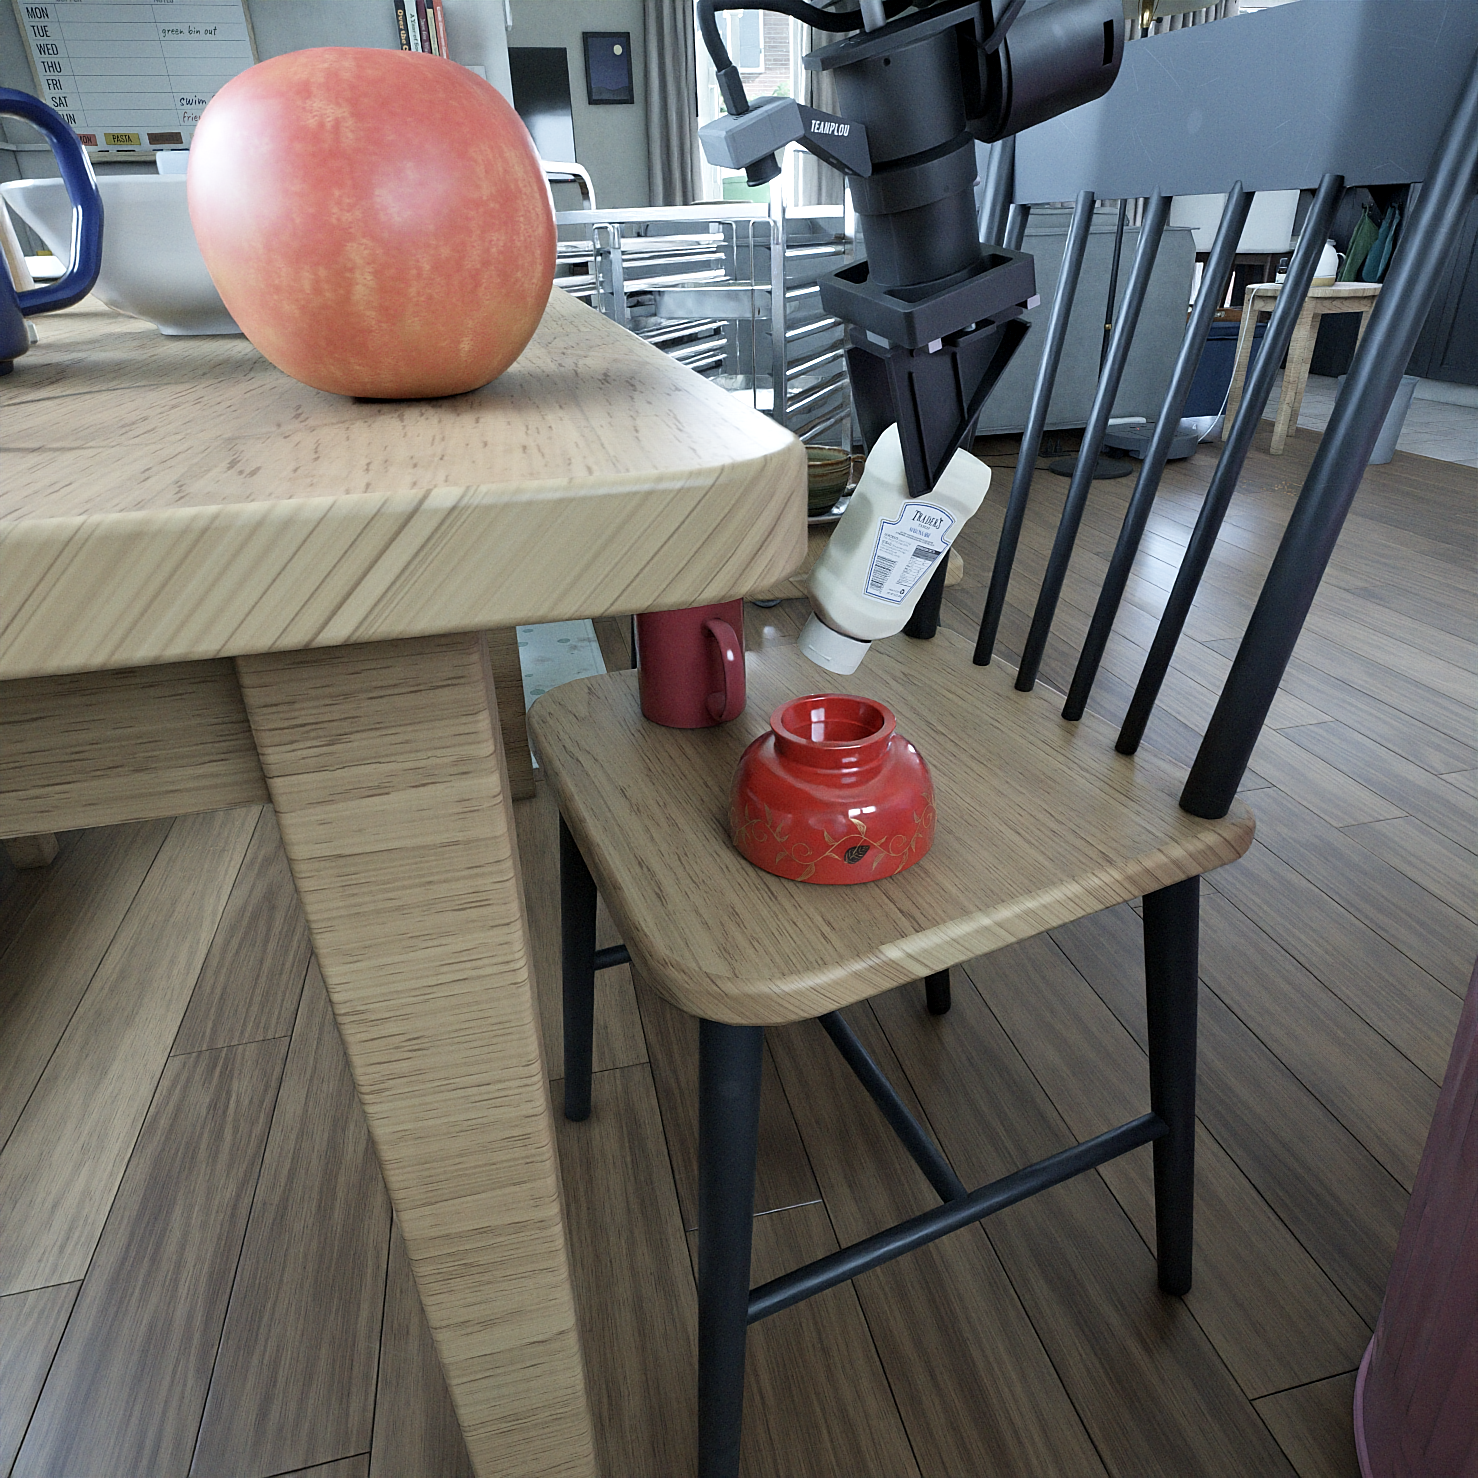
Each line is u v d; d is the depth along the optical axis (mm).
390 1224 902
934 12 449
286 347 232
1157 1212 789
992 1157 947
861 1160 948
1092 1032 1089
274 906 1340
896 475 554
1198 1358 775
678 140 5810
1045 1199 905
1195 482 3308
